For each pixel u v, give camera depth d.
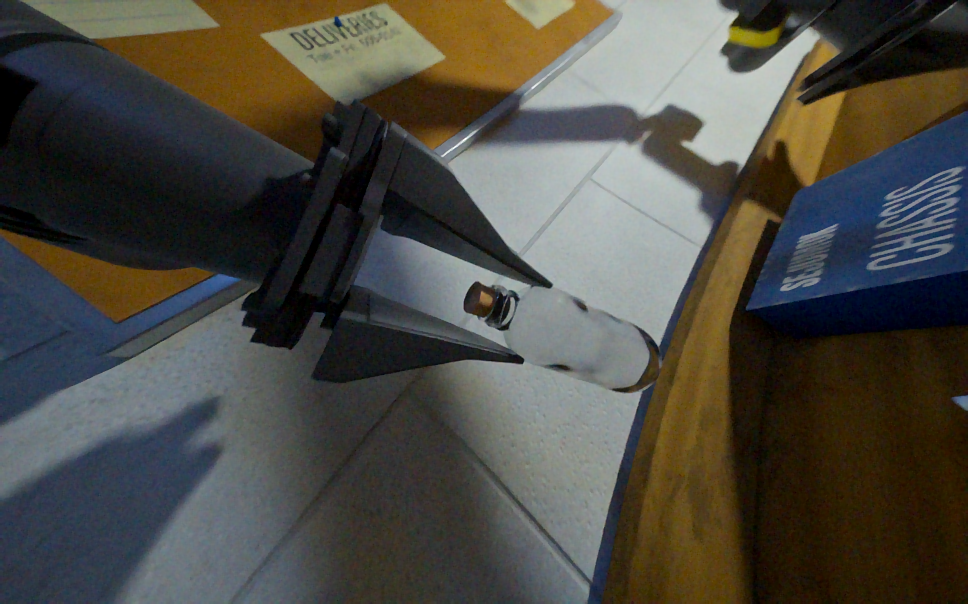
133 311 0.193
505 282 0.288
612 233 0.356
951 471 0.177
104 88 0.076
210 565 0.169
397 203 0.088
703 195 0.424
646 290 0.325
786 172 0.424
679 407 0.236
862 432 0.207
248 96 0.290
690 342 0.267
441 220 0.085
